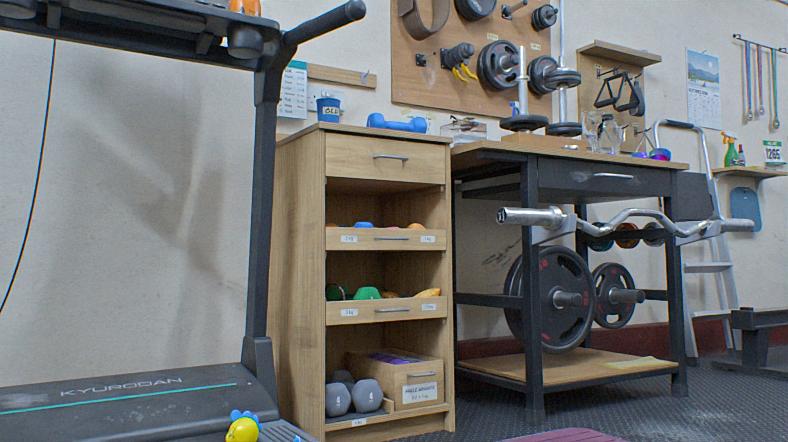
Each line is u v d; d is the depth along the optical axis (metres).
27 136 1.658
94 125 1.744
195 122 1.891
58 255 1.677
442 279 1.835
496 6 2.553
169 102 1.854
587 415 1.966
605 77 2.886
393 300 1.711
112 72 1.777
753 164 3.531
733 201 3.336
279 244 1.852
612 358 2.318
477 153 1.833
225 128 1.938
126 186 1.776
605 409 2.043
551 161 1.952
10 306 1.614
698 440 1.704
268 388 1.603
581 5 2.856
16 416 1.224
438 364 1.795
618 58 2.898
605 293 2.291
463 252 2.404
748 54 3.500
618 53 2.828
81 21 1.409
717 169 3.251
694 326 3.097
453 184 2.281
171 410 1.320
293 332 1.736
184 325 1.835
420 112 2.339
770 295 3.533
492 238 2.487
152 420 1.275
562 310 2.118
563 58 2.167
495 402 2.145
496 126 2.536
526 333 1.885
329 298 1.847
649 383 2.463
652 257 3.011
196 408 1.341
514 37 2.596
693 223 2.198
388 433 1.709
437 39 2.381
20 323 1.623
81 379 1.432
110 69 1.775
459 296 2.180
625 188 2.132
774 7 3.750
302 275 1.691
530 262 1.880
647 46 3.094
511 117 2.002
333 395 1.628
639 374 2.113
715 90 3.371
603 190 2.072
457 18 2.440
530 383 1.866
